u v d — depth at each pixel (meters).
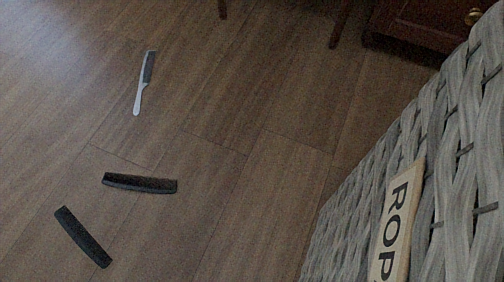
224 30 0.825
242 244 0.570
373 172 0.284
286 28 0.833
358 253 0.230
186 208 0.599
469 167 0.124
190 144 0.664
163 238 0.572
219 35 0.816
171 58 0.776
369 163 0.308
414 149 0.192
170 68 0.760
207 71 0.758
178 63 0.768
